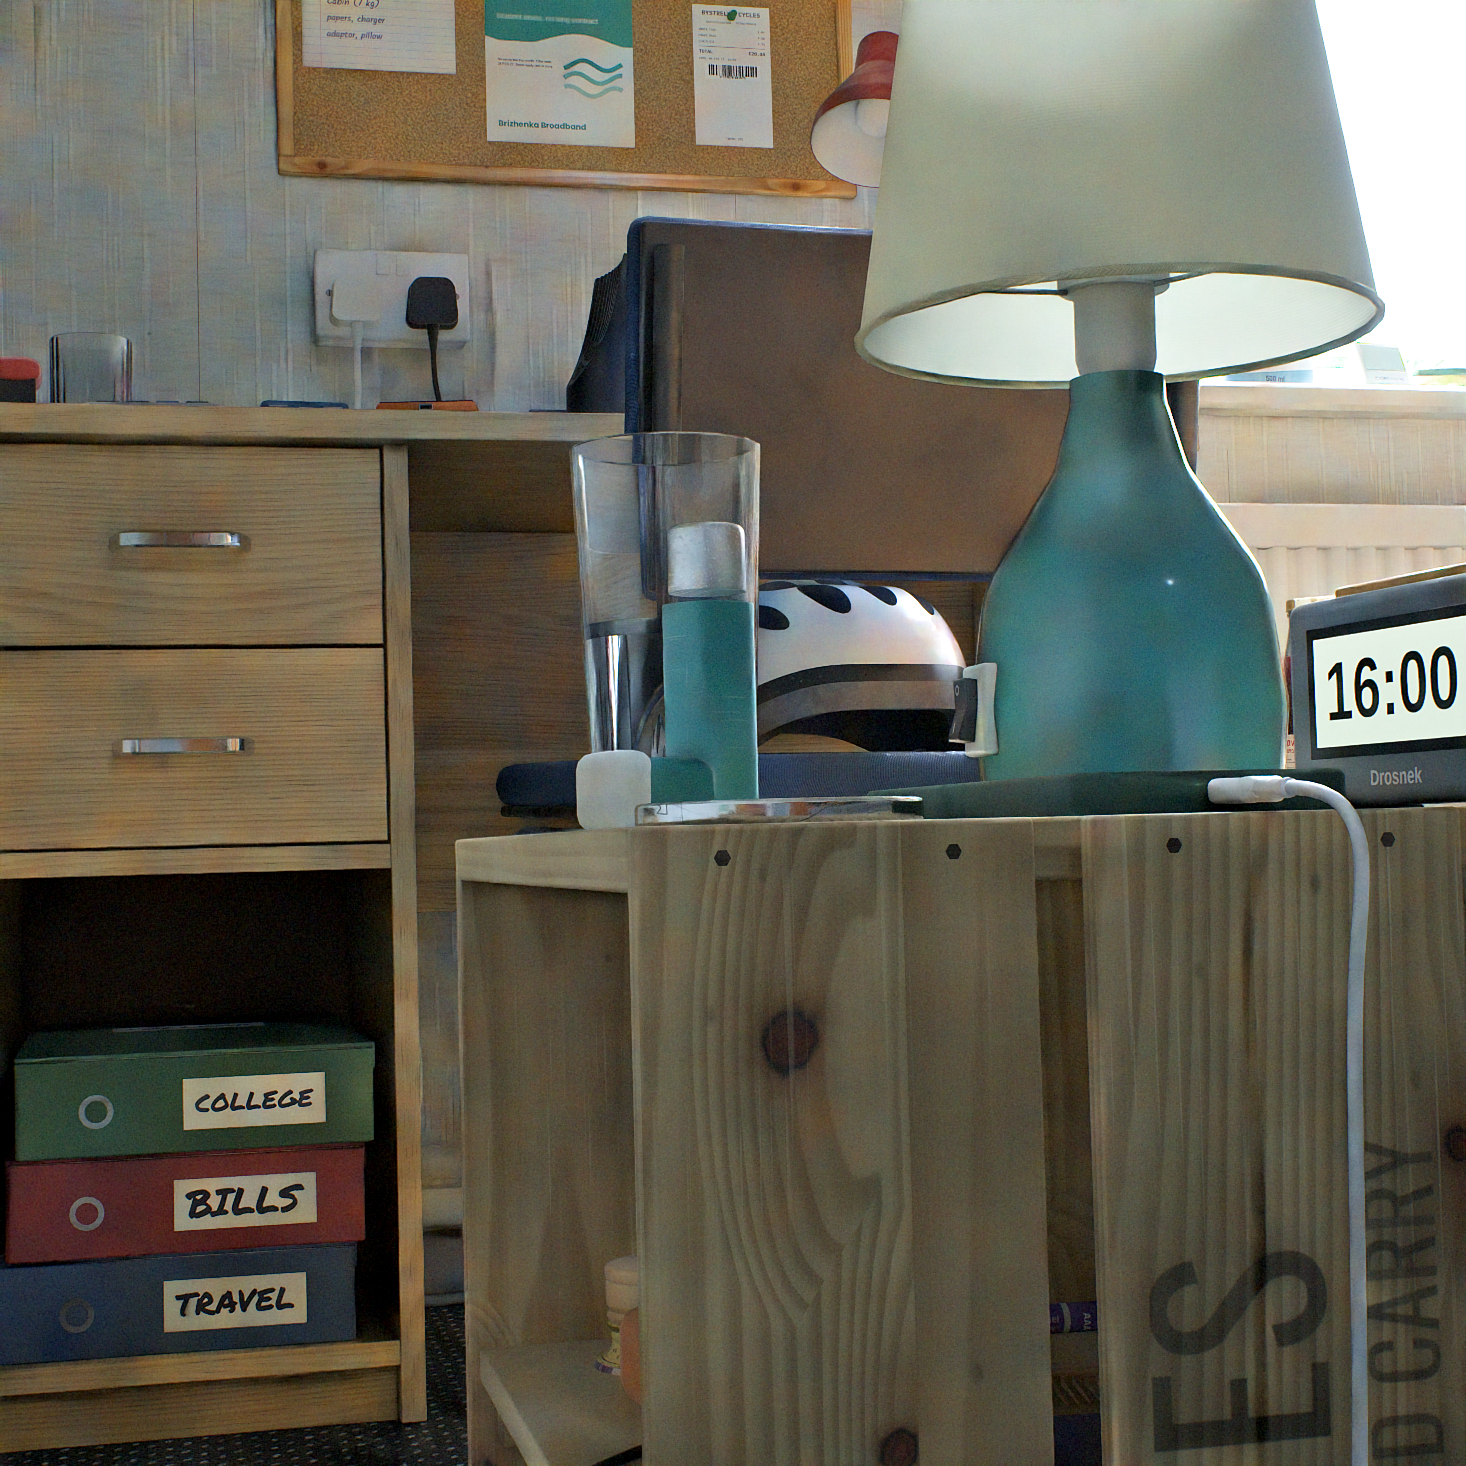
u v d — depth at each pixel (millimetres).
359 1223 1651
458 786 2135
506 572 2157
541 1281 829
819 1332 503
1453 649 614
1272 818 535
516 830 2146
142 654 1632
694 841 503
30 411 1600
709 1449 496
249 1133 1631
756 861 506
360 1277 1897
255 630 1652
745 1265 500
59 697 1617
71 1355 1607
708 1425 496
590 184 2253
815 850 509
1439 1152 541
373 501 1676
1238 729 761
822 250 1462
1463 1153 542
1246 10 750
